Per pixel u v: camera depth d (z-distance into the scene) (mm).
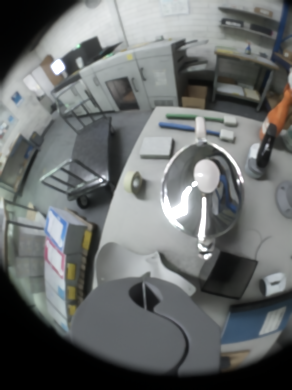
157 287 64
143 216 269
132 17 802
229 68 1569
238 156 315
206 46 1292
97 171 1031
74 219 910
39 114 1799
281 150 314
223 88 1549
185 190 177
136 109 1707
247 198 267
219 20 799
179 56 1058
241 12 556
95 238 1031
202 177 140
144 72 1102
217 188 169
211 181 138
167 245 239
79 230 839
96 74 1089
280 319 95
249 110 1644
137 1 509
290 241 206
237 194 172
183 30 1075
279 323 88
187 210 162
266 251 209
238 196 171
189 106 1429
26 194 1361
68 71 1132
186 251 231
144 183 303
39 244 647
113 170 1359
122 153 1451
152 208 276
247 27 764
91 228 948
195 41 966
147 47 804
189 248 234
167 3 602
